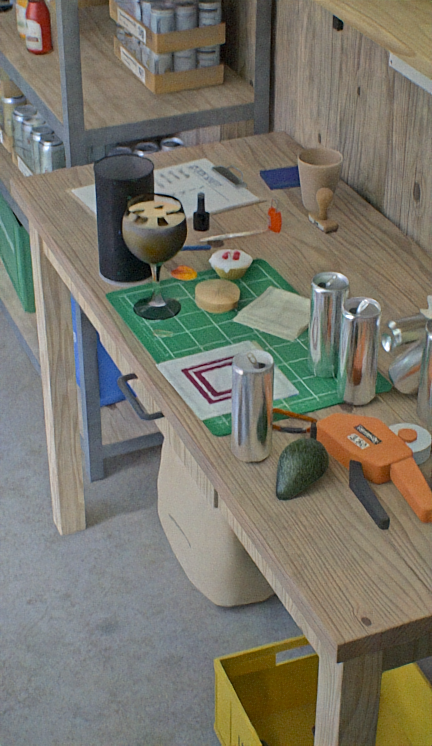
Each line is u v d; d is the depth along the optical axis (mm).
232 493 1860
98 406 3159
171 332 2196
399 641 1666
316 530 1795
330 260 2408
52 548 3070
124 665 2771
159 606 2914
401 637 1664
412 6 2129
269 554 1771
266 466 1910
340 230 2503
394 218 2550
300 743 2580
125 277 2322
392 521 1811
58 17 2656
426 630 1676
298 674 2606
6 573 3001
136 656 2792
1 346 3776
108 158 2297
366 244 2457
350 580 1715
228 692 2456
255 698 2599
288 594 1738
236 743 2484
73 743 2602
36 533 3114
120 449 3253
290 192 2634
